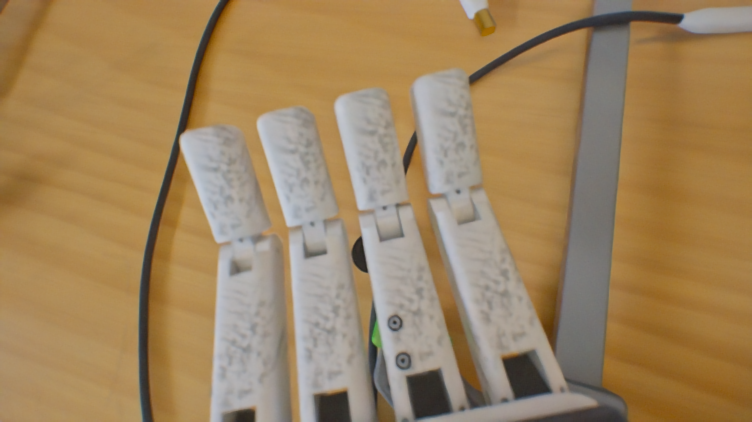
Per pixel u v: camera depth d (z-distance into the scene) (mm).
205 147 72
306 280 73
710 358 122
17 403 169
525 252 143
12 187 209
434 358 62
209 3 220
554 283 138
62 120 217
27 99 228
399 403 60
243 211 76
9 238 198
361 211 162
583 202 128
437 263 149
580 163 132
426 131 73
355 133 72
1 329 182
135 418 155
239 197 75
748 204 132
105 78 220
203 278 168
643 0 164
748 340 121
